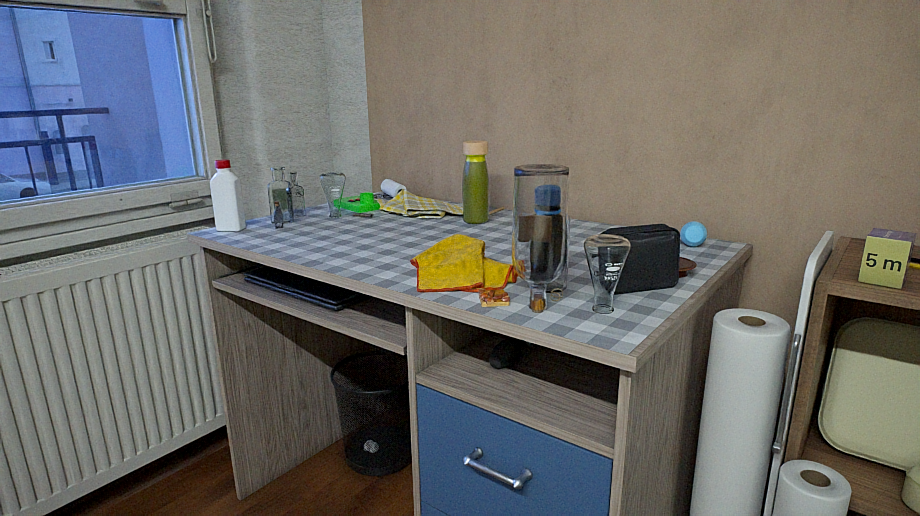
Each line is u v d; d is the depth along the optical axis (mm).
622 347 767
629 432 810
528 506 950
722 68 1204
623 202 1405
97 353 1452
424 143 1741
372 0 1730
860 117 1083
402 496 1615
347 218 1511
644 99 1316
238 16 1689
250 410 1582
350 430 1830
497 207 1635
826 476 913
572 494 888
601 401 947
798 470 927
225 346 1487
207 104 1662
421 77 1688
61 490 1439
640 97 1320
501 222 1447
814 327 907
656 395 886
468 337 1160
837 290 876
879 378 1032
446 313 926
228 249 1286
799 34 1110
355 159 1941
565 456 879
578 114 1421
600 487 853
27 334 1325
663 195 1342
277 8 1743
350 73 1859
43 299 1345
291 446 1721
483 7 1509
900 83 1036
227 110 1763
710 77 1222
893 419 1008
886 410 1016
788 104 1148
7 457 1342
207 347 1699
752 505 1004
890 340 1037
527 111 1504
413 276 1057
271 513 1558
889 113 1056
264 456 1647
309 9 1832
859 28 1053
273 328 1597
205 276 1421
